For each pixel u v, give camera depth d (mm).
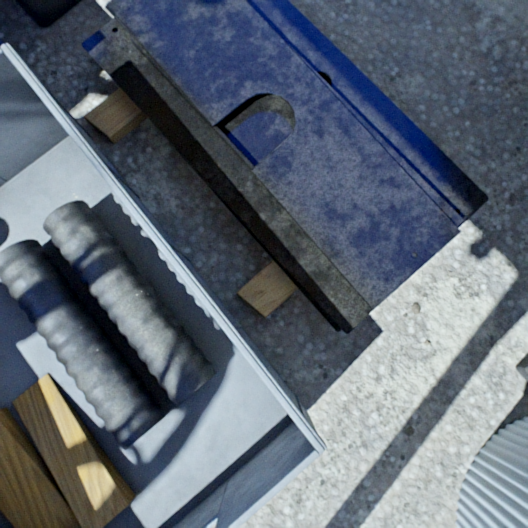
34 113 427
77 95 509
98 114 486
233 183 453
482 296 473
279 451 376
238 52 455
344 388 457
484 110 506
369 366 461
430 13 526
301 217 427
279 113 465
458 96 509
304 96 447
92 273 419
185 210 488
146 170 495
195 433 439
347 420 453
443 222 426
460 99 509
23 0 480
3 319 457
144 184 492
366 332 467
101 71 514
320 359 462
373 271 419
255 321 468
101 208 476
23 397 442
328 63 474
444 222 426
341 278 438
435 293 473
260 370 314
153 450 437
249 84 449
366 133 441
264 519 438
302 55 476
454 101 508
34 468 420
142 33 458
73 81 512
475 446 448
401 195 430
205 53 454
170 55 454
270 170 435
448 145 500
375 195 430
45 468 429
